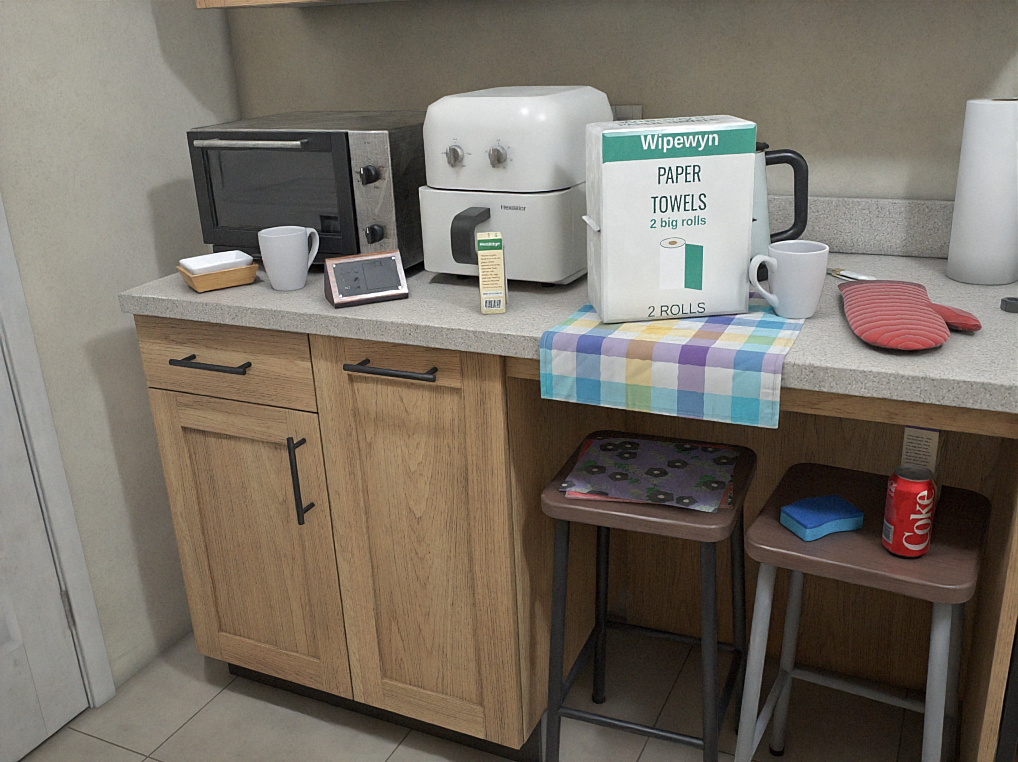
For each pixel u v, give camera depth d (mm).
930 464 1362
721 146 1360
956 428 1242
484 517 1601
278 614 1922
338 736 1965
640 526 1495
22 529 1875
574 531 1878
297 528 1815
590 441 1746
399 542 1714
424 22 2007
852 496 1517
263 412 1739
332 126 1749
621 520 1504
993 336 1314
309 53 2152
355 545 1753
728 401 1306
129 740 1983
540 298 1594
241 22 2201
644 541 2181
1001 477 1640
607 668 2128
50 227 1852
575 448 1829
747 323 1415
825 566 1351
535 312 1521
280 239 1668
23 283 1813
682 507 1510
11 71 1741
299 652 1934
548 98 1541
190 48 2120
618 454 1688
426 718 1828
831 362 1249
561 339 1393
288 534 1831
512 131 1526
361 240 1741
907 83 1659
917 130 1677
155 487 2178
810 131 1753
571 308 1532
